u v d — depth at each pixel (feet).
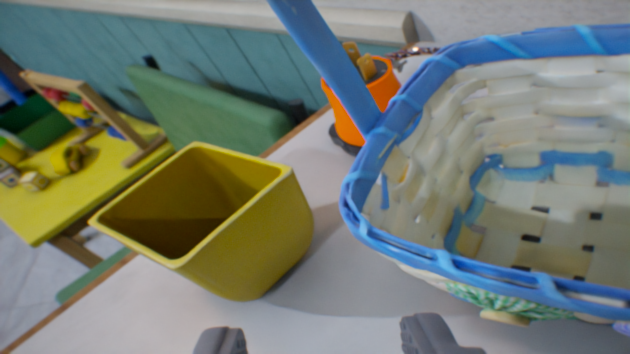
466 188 0.976
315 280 1.066
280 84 2.638
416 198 0.839
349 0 1.806
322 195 1.256
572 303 0.503
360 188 0.700
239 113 2.202
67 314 1.220
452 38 1.661
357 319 0.966
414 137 0.822
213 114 2.418
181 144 3.206
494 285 0.543
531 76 0.862
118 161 4.351
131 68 2.931
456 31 1.625
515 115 0.932
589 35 0.763
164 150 4.260
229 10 2.260
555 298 0.509
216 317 1.074
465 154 0.954
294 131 1.508
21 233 3.982
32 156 4.934
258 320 1.035
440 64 0.827
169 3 2.579
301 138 1.464
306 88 2.505
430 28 1.683
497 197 1.036
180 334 1.070
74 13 3.659
